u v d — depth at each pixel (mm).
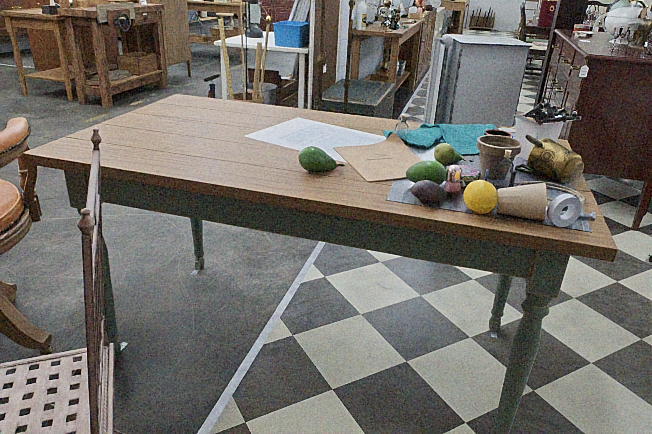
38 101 4795
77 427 966
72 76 4912
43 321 1933
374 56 5451
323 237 1321
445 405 1645
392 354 1852
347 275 2315
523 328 1270
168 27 5487
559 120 1408
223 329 1937
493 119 3360
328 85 4093
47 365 1110
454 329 1998
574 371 1814
